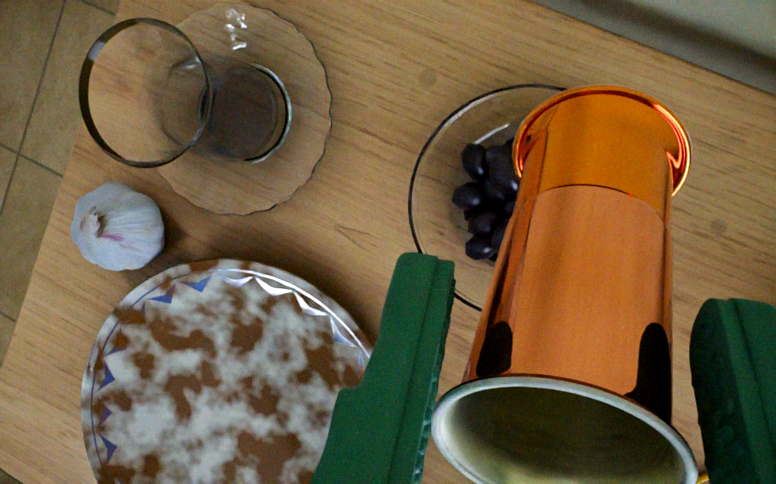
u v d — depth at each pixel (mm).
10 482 1403
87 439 390
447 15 327
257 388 373
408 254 127
